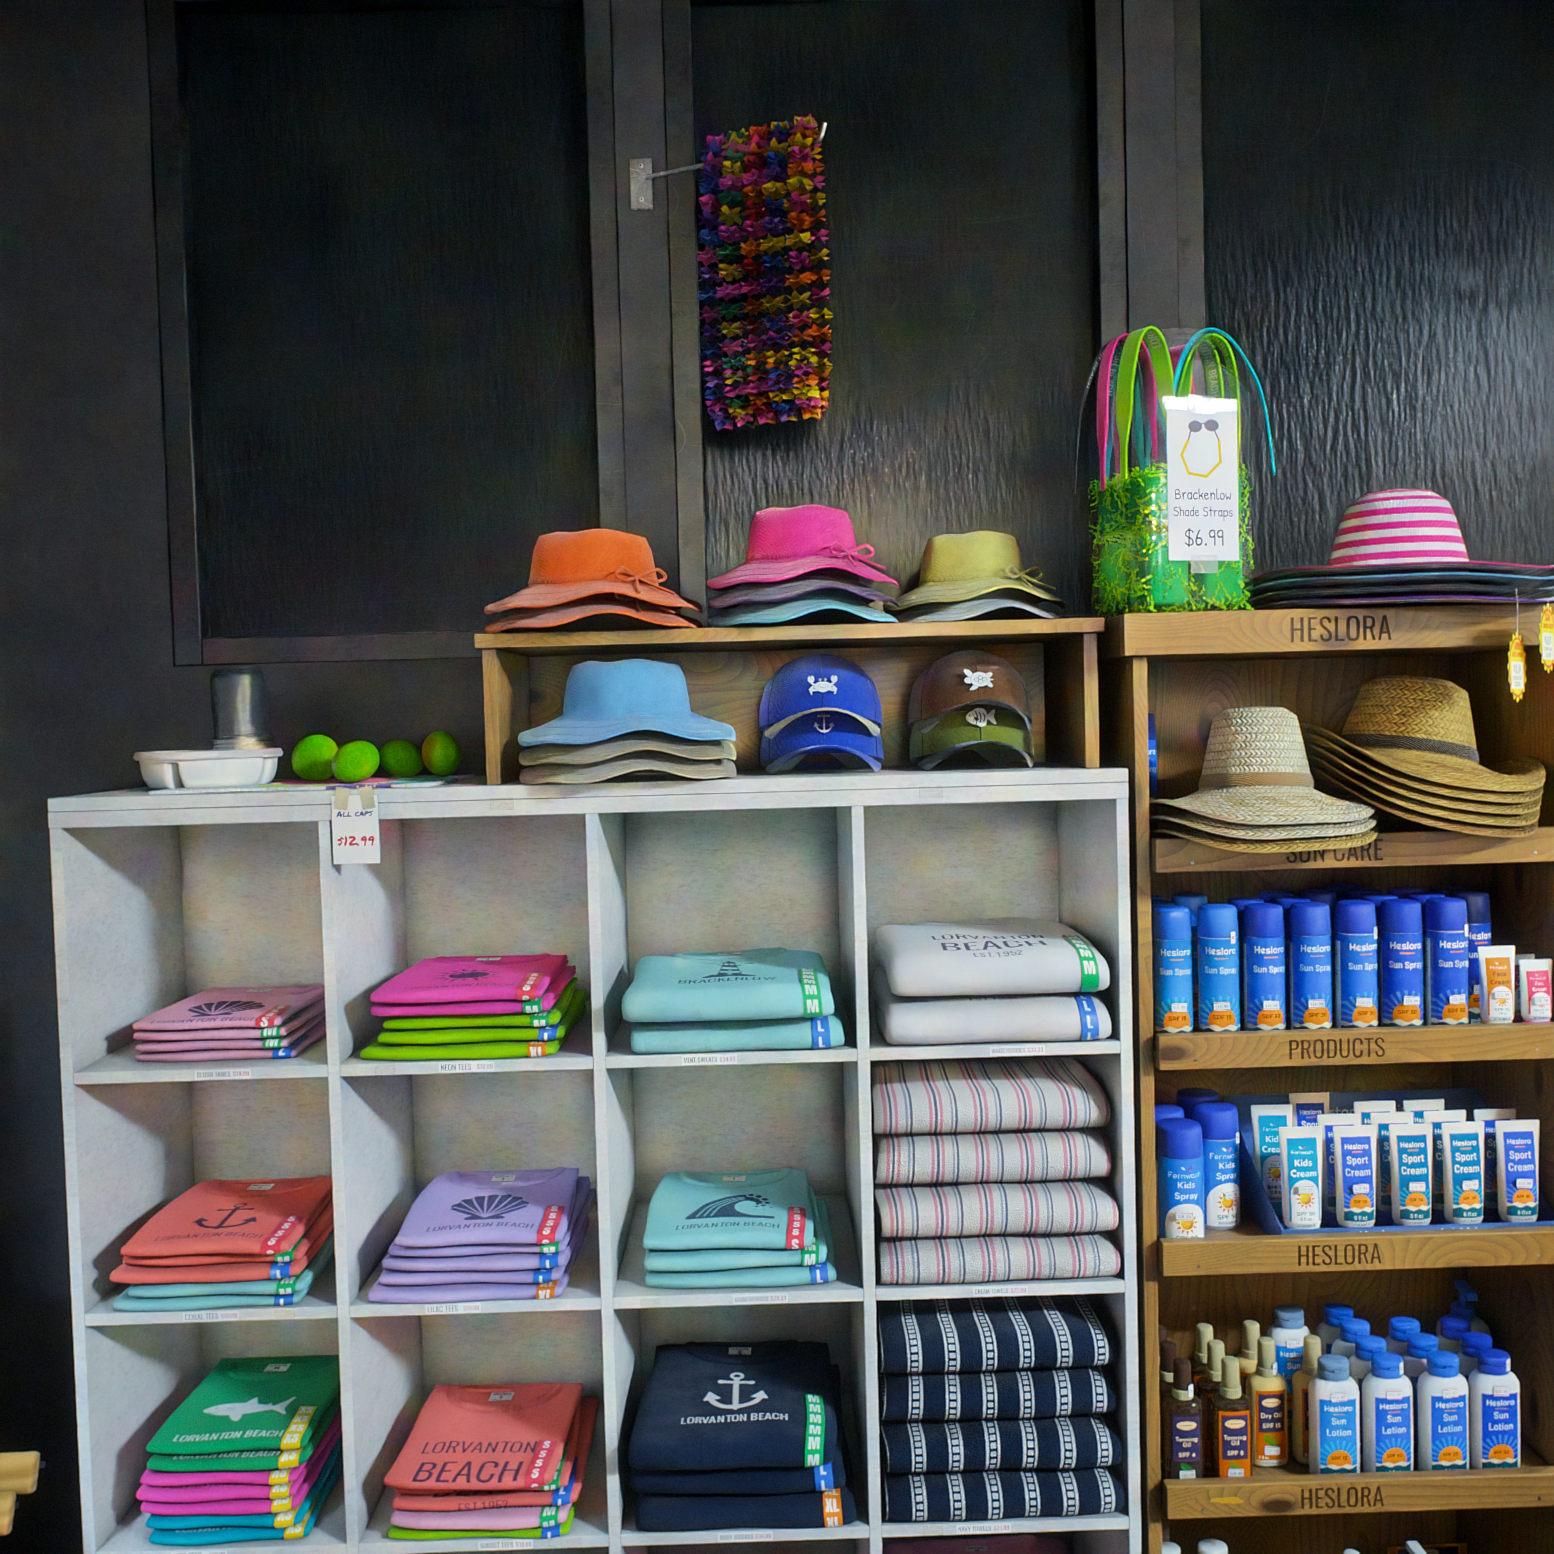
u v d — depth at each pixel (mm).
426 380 2318
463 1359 2313
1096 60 2268
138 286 2257
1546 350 2340
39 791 2285
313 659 2287
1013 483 2337
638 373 2272
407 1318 2224
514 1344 2313
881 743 2051
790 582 1901
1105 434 1939
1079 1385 1951
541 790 1894
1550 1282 1977
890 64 2308
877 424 2330
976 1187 1947
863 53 2307
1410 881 2232
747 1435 1905
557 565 1903
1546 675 1945
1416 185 2327
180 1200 2064
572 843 2283
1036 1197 1925
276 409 2316
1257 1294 2254
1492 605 1877
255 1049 1959
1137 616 1871
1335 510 2345
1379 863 1892
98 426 2264
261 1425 1976
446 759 2162
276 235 2306
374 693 2286
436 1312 1921
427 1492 1932
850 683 1997
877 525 2336
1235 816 1803
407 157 2304
